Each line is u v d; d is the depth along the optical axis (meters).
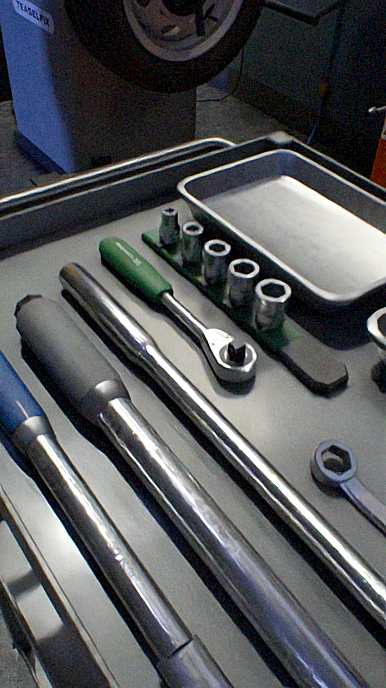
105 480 0.389
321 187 0.628
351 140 2.463
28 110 2.308
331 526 0.349
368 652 0.319
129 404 0.401
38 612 0.684
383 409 0.440
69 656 0.652
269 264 0.521
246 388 0.451
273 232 0.582
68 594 0.336
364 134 2.401
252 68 2.764
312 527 0.347
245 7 1.824
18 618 0.654
